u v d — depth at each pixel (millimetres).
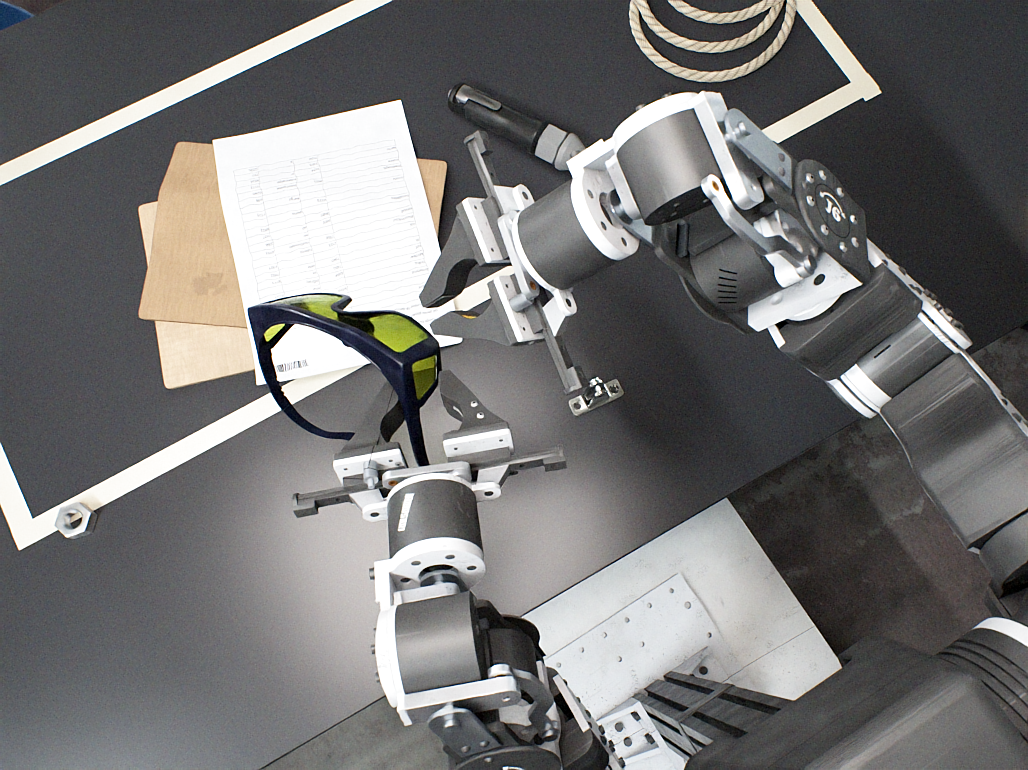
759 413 883
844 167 955
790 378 893
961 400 548
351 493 558
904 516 1650
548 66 988
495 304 543
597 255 506
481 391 889
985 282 920
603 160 508
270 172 939
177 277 911
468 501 532
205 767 796
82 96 977
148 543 849
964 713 386
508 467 559
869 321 531
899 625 1598
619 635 1127
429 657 462
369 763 1536
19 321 908
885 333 543
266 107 974
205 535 851
